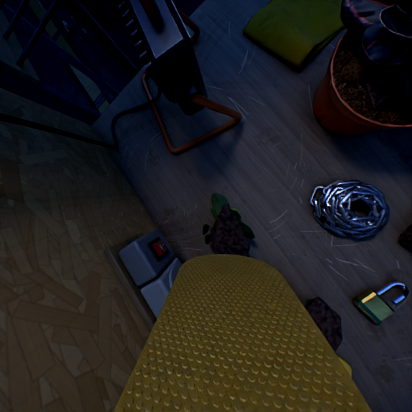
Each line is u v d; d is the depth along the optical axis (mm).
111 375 160
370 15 159
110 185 369
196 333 96
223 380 70
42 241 189
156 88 407
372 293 262
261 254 338
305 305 284
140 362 81
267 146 326
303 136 303
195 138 378
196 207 384
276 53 303
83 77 1566
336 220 271
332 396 58
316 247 303
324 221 297
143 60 183
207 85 362
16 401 104
